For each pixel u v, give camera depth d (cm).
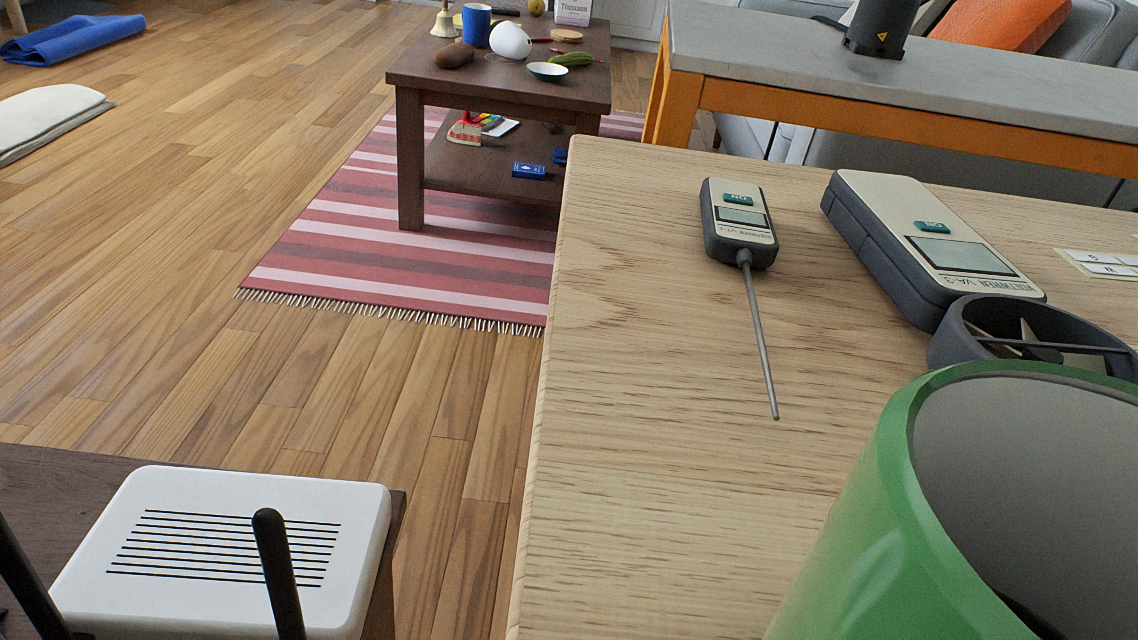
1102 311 35.0
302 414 125.4
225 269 160.5
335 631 41.0
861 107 62.9
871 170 151.7
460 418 129.8
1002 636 7.6
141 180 191.0
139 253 161.4
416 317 154.6
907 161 150.0
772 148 169.3
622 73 350.7
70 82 244.0
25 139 196.2
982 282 29.6
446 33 191.7
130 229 169.4
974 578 8.0
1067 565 13.8
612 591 18.1
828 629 10.6
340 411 127.3
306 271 163.0
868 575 9.6
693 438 23.3
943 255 31.2
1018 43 151.8
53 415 117.7
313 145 225.9
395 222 188.5
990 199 46.5
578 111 162.1
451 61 165.0
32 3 318.4
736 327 29.3
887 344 29.8
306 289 156.9
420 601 98.2
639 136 272.7
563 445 22.2
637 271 32.2
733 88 63.3
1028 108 61.4
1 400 119.0
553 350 26.3
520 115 167.3
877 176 39.0
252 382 130.6
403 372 138.5
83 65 259.8
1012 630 7.6
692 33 69.7
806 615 11.5
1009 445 13.2
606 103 160.8
